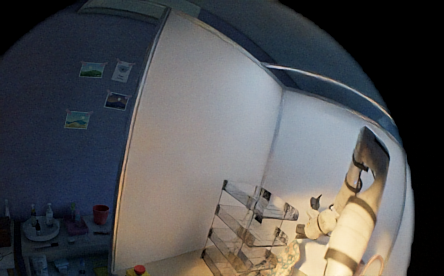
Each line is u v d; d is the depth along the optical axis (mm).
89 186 1314
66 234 1103
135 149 646
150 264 904
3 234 760
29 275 897
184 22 481
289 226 1142
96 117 1131
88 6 508
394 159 494
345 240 274
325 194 945
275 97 989
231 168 993
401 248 392
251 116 925
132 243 809
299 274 1048
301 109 959
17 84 676
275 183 1186
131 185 697
